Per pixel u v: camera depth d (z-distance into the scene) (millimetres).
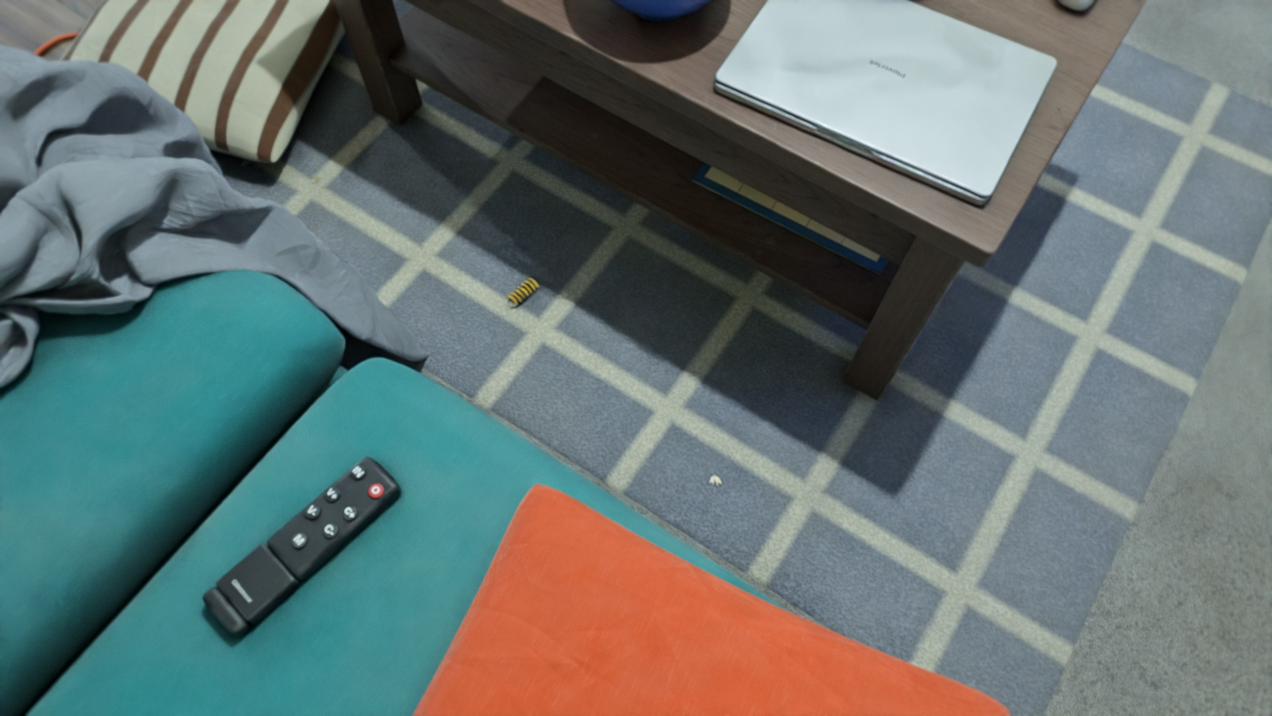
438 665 752
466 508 805
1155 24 1661
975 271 1419
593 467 1268
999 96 988
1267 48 1637
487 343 1351
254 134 1410
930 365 1345
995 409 1316
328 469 819
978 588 1202
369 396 855
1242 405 1330
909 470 1273
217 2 1484
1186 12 1674
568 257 1420
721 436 1291
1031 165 970
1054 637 1176
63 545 796
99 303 846
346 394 860
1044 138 986
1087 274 1419
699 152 1137
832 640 669
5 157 878
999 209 944
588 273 1408
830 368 1341
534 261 1416
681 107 1024
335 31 1529
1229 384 1345
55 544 794
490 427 859
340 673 746
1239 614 1198
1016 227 1456
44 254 843
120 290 883
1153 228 1458
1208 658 1173
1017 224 1459
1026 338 1368
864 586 1201
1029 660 1163
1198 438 1306
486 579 709
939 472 1272
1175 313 1390
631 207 1463
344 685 743
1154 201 1481
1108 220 1464
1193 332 1376
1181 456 1294
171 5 1478
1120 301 1398
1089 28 1057
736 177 1133
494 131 1528
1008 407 1317
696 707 628
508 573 695
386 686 744
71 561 796
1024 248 1439
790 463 1275
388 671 749
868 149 969
